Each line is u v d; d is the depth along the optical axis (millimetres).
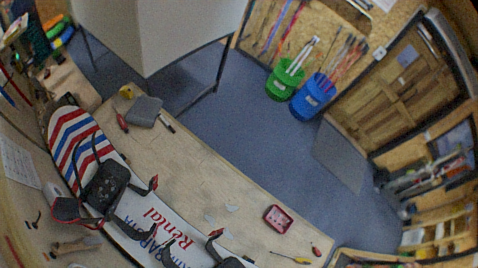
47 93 571
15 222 72
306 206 1750
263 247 667
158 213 559
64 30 1614
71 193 514
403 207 1997
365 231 1794
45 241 176
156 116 794
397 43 1015
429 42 712
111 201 512
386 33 1044
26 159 281
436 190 1438
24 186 210
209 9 809
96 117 702
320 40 1660
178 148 760
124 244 472
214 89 1975
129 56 771
